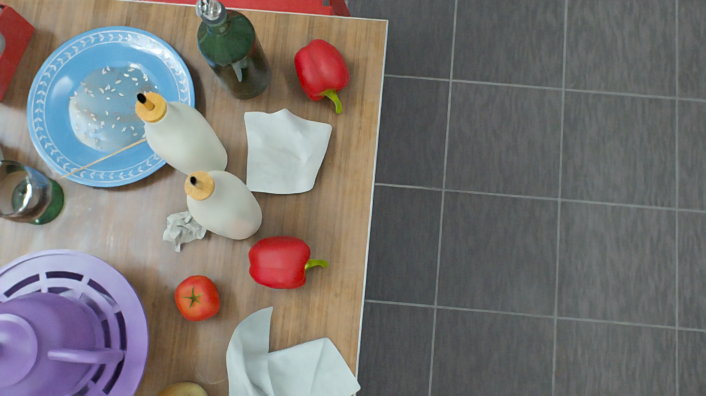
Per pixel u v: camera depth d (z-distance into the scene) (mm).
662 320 1701
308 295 981
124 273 990
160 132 791
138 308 898
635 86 1821
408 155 1791
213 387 957
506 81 1828
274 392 943
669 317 1702
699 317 1701
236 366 906
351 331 970
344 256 991
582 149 1789
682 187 1766
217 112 1036
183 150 832
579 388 1671
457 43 1851
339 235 997
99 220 1006
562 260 1733
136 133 1025
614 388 1670
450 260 1736
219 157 947
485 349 1692
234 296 982
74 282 910
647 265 1728
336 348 966
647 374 1676
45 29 1066
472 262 1734
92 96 1037
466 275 1728
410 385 1677
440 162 1786
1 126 1036
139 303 899
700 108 1807
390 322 1707
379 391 1675
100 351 796
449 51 1846
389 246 1744
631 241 1741
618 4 1868
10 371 764
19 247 999
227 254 994
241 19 890
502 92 1822
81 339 835
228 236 913
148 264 992
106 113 1031
